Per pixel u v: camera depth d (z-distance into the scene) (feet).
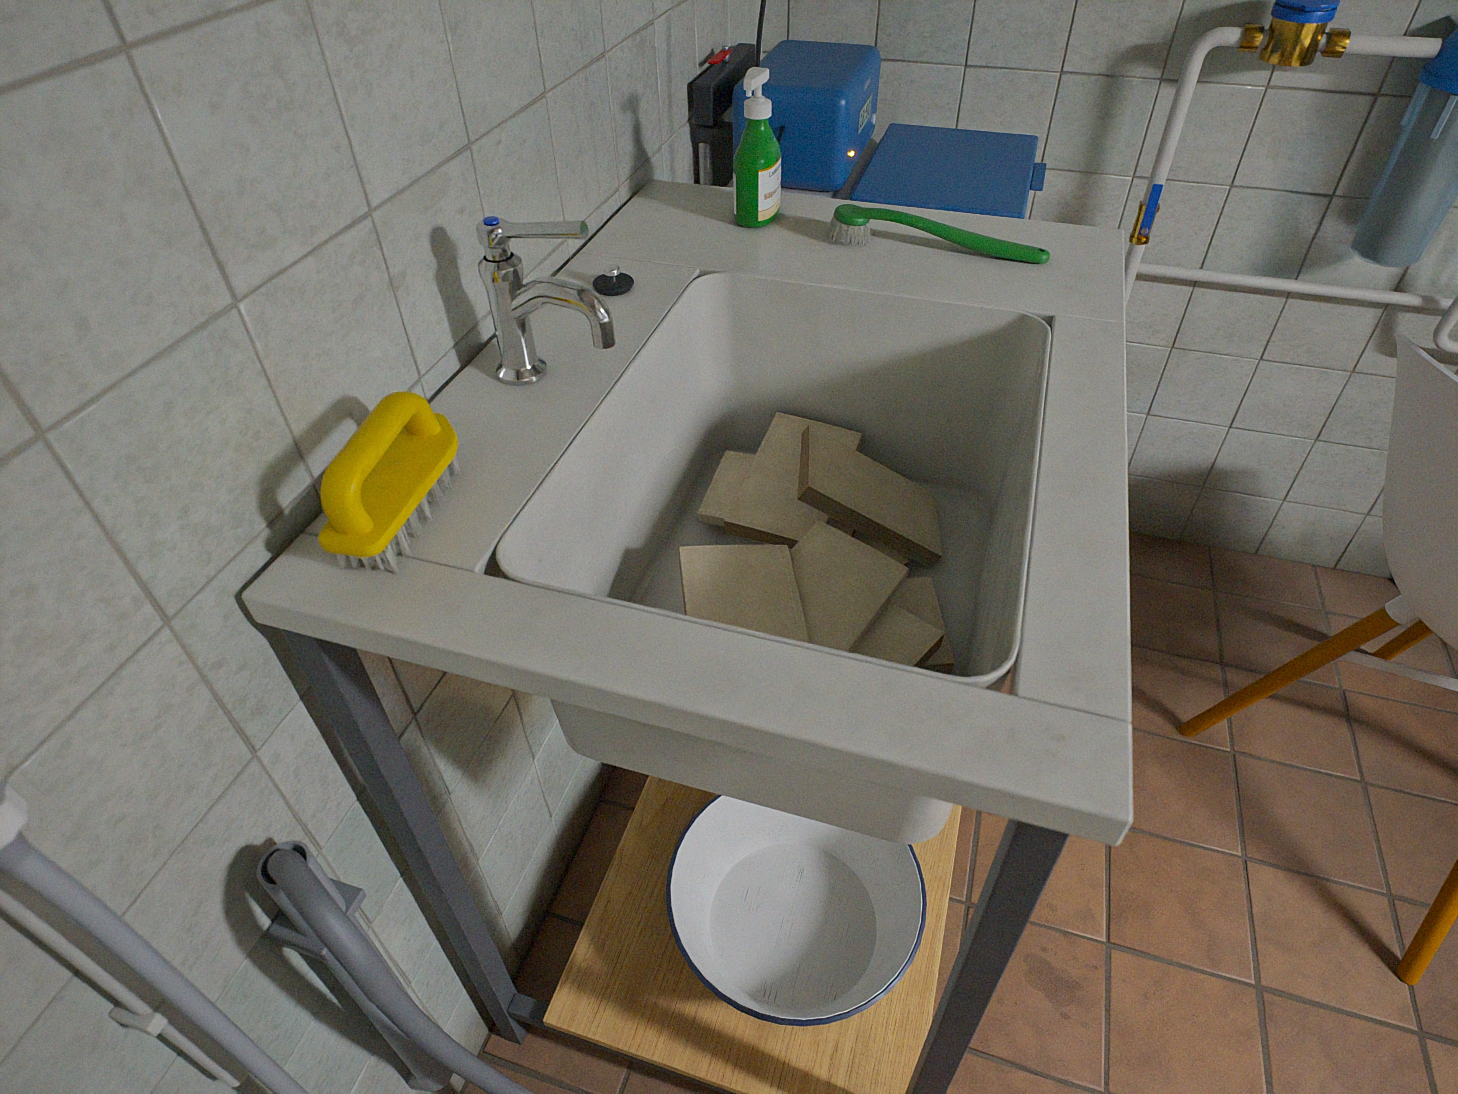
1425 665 5.562
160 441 1.816
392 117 2.287
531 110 2.913
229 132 1.830
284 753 2.366
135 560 1.814
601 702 1.890
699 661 1.897
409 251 2.457
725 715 1.794
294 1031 2.651
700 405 3.458
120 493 1.752
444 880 3.006
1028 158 4.379
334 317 2.227
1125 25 4.504
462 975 3.698
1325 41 4.077
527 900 4.230
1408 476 3.657
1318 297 5.066
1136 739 5.196
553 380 2.714
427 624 1.988
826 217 3.559
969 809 4.883
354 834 2.751
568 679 1.873
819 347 3.291
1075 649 1.904
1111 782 1.667
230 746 2.172
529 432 2.518
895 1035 3.624
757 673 1.870
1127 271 5.016
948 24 4.739
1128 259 4.980
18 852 1.416
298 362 2.139
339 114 2.111
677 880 3.787
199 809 2.115
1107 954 4.308
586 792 4.738
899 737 1.748
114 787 1.873
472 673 1.975
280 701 2.311
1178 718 5.298
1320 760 5.071
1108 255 3.270
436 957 3.441
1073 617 1.971
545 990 4.224
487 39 2.610
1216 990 4.175
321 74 2.034
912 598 2.936
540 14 2.853
